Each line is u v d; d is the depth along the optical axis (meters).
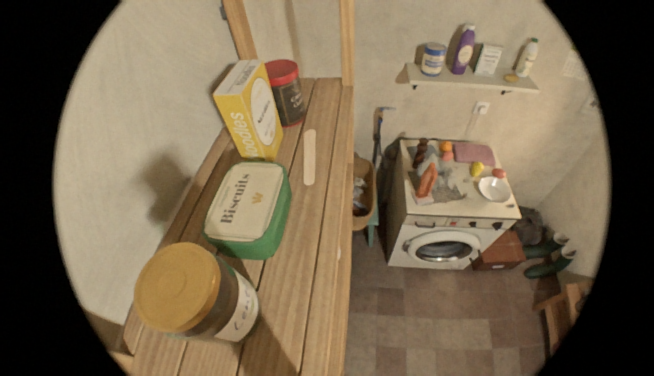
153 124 0.379
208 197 0.439
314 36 1.196
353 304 1.747
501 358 1.429
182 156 0.458
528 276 1.721
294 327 0.301
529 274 1.716
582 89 1.165
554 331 1.349
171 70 0.407
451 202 1.246
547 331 1.476
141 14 0.318
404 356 1.512
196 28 0.458
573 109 1.285
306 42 1.224
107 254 0.300
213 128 0.556
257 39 0.749
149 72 0.358
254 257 0.349
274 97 0.487
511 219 1.180
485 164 1.365
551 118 1.371
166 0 0.364
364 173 1.824
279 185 0.370
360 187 1.861
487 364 1.421
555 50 1.047
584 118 1.311
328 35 1.185
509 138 1.547
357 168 1.815
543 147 1.560
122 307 0.319
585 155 1.511
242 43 0.580
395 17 1.082
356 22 1.121
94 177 0.280
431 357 1.493
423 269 1.870
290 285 0.335
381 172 1.969
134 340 0.289
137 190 0.355
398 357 1.512
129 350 0.280
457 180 1.331
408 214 1.239
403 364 1.483
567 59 1.058
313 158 0.480
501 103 1.356
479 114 1.439
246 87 0.352
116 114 0.307
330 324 0.301
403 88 1.373
